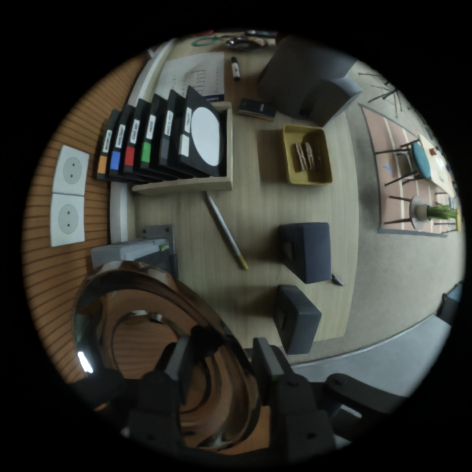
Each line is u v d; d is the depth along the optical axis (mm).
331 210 394
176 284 77
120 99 241
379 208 1282
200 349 93
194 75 326
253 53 312
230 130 307
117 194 295
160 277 78
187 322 96
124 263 82
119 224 304
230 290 415
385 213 1289
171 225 387
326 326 439
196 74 325
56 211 155
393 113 1112
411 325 1516
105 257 213
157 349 94
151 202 381
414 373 727
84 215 236
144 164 226
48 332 112
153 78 303
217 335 84
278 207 391
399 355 1115
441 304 1537
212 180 308
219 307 421
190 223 391
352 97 219
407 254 1360
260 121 359
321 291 422
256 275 412
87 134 188
